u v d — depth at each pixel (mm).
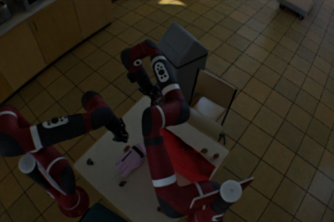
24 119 951
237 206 2060
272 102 2737
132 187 1423
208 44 3285
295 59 3191
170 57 2183
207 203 955
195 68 2339
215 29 3491
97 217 1579
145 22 3560
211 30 3473
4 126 768
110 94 2769
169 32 2203
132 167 1455
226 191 813
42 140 807
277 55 3217
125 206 1353
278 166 2277
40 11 2327
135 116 1713
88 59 3100
